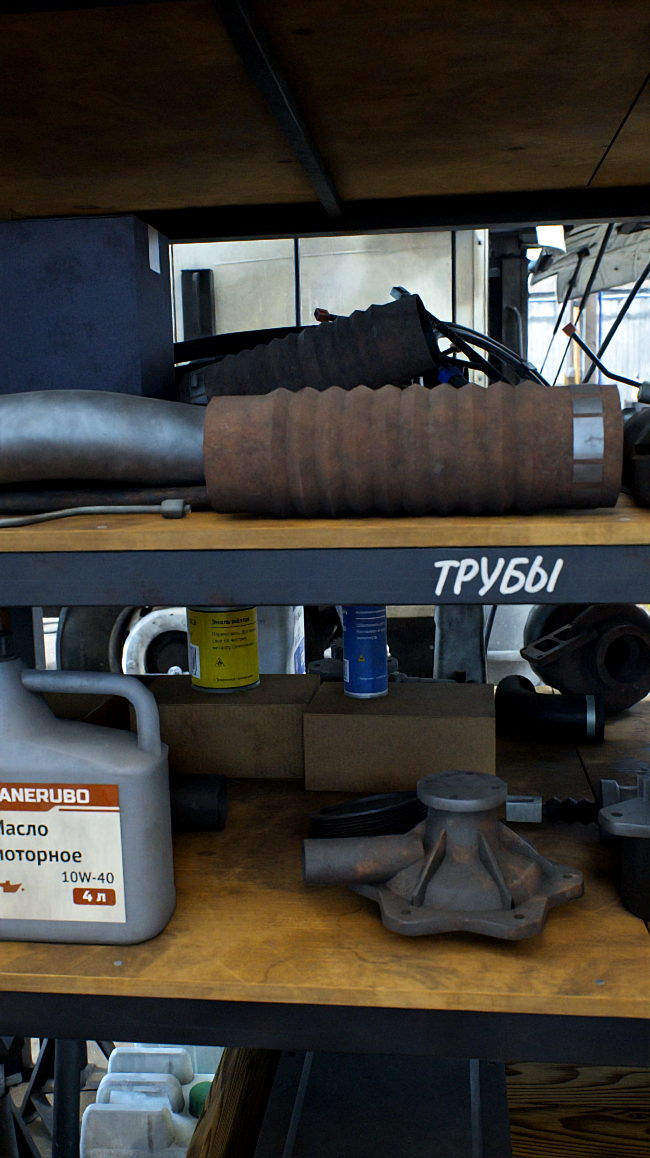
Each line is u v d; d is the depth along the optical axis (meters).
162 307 1.439
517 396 0.859
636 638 1.689
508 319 3.534
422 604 0.834
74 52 1.065
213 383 1.417
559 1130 1.600
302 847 1.014
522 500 0.869
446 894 0.949
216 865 1.145
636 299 10.167
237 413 0.887
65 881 0.961
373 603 0.839
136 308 1.325
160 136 1.368
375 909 1.029
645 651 1.679
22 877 0.966
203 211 1.809
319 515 0.951
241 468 0.879
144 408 0.996
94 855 0.954
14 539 0.863
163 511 0.945
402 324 1.334
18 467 0.991
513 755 1.507
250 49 1.005
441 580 0.829
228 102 1.236
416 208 1.766
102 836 0.950
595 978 0.890
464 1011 0.881
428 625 3.874
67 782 0.947
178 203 1.759
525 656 1.703
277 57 1.094
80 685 0.974
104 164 1.499
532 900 0.959
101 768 0.939
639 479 0.935
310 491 0.880
